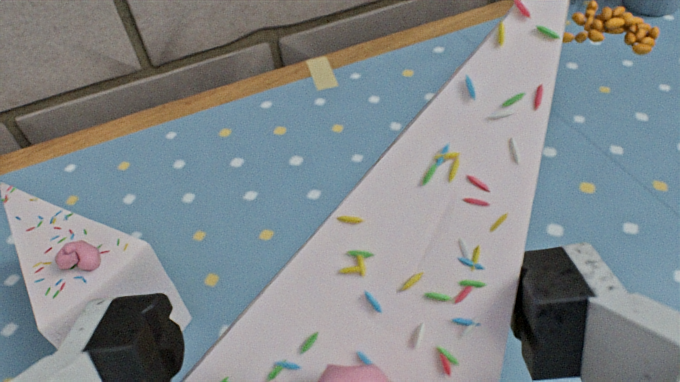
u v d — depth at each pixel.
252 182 0.385
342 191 0.369
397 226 0.095
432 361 0.092
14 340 0.311
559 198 0.344
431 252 0.094
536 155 0.094
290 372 0.094
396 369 0.092
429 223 0.094
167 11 0.445
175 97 0.502
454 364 0.092
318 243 0.095
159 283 0.271
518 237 0.092
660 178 0.347
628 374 0.080
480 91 0.096
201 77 0.498
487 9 0.522
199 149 0.417
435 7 0.546
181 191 0.386
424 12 0.545
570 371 0.090
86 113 0.478
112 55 0.452
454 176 0.094
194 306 0.315
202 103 0.460
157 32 0.454
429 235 0.094
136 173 0.405
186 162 0.408
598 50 0.455
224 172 0.395
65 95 0.462
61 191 0.399
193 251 0.345
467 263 0.092
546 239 0.323
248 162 0.400
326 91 0.453
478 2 0.563
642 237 0.316
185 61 0.484
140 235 0.360
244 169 0.395
